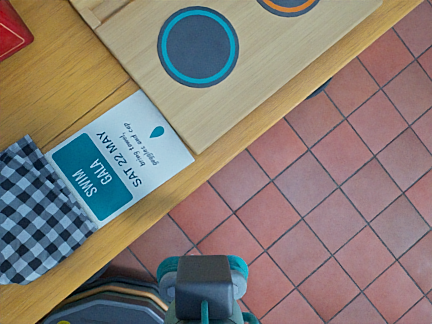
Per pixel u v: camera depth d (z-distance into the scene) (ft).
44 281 1.093
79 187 1.097
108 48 1.052
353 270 3.967
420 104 4.034
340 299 3.953
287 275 3.882
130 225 1.120
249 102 1.091
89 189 1.100
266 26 1.094
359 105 3.956
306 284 3.907
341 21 1.121
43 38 1.084
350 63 3.937
